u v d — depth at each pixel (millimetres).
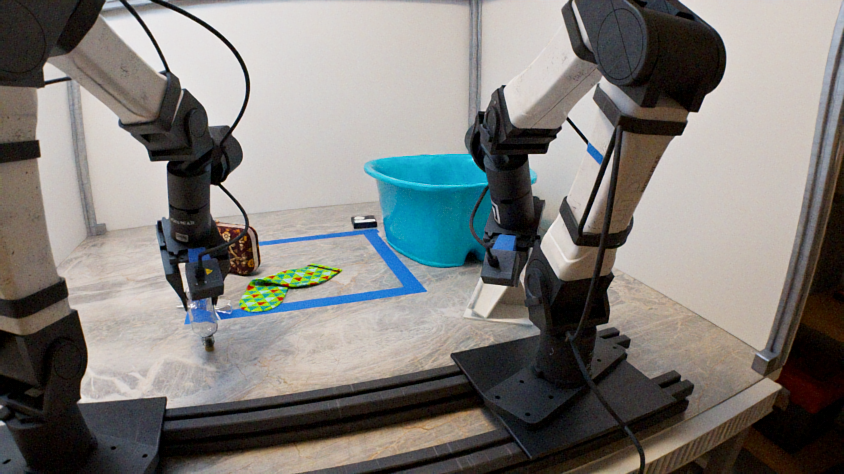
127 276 897
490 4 1304
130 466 345
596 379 507
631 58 295
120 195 1197
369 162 1112
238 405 473
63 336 325
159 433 407
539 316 478
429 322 745
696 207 729
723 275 685
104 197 1179
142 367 589
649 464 443
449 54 1404
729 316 677
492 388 489
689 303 765
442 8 1347
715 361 605
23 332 288
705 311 729
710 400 522
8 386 321
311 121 1333
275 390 567
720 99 641
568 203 437
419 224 937
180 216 541
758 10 535
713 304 710
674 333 691
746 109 596
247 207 1348
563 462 450
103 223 1194
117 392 527
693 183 729
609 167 370
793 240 548
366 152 1420
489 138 547
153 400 456
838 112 439
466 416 529
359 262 989
